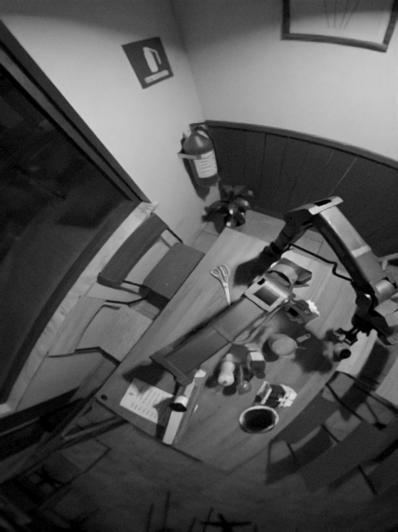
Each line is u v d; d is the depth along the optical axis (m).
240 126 0.799
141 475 0.762
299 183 1.026
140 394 0.596
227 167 1.221
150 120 0.619
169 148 0.816
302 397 0.473
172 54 0.432
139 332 0.995
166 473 0.761
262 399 0.467
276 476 0.598
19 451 0.716
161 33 0.325
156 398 0.578
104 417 1.123
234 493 0.548
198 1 0.199
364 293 0.266
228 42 0.364
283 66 0.398
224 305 0.694
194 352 0.261
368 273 0.260
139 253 0.969
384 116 0.384
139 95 0.497
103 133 0.510
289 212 0.375
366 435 0.319
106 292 1.038
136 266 1.176
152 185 0.886
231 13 0.231
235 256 0.764
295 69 0.390
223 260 0.769
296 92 0.490
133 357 0.674
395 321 0.224
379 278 0.250
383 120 0.401
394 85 0.255
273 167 1.009
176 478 0.720
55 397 1.004
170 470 0.778
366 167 0.646
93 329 1.101
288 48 0.314
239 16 0.238
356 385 0.856
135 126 0.587
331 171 0.801
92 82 0.349
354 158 0.644
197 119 0.828
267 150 0.897
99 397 0.613
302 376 0.512
